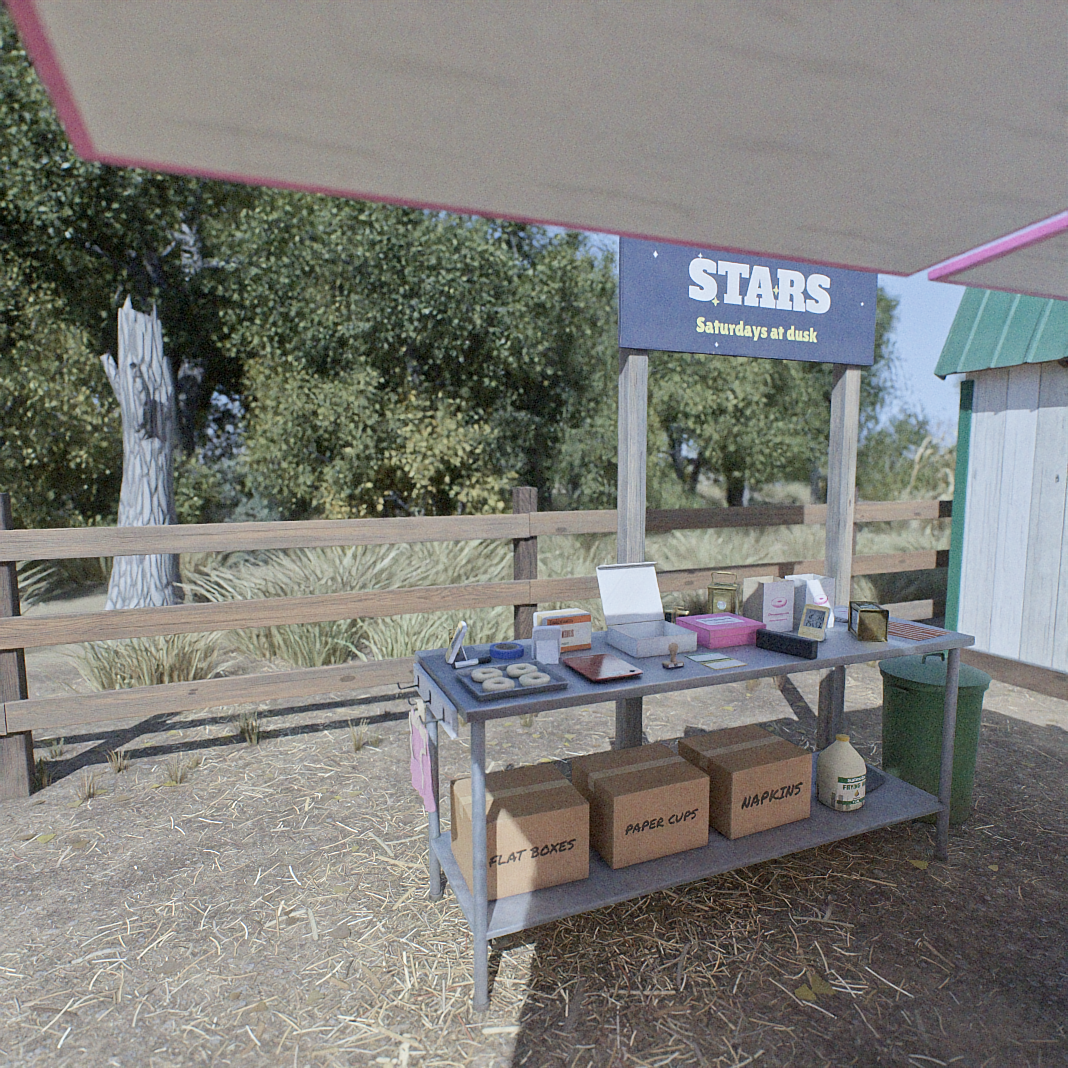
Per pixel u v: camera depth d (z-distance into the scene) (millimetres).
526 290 7553
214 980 1943
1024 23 739
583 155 962
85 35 698
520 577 3846
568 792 2101
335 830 2743
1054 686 4278
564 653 2211
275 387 8195
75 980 1945
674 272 2794
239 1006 1849
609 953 2046
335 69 764
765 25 725
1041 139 972
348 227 7285
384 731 3766
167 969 1983
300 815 2861
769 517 4458
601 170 1004
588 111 861
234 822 2807
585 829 2038
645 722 3886
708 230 1225
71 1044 1729
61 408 7616
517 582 3811
